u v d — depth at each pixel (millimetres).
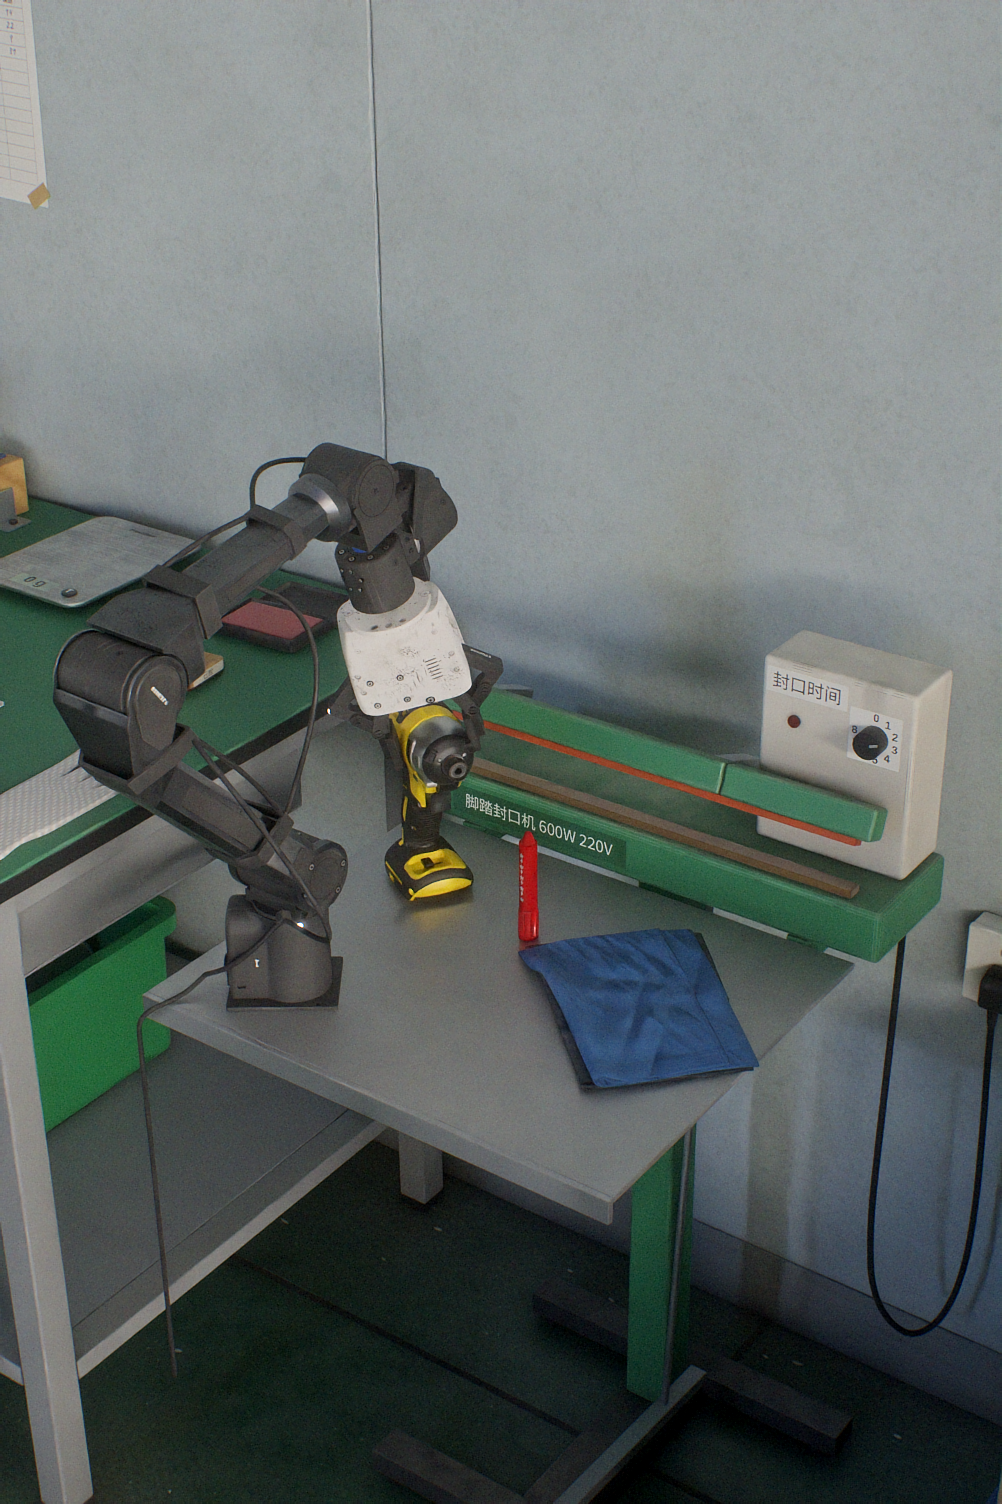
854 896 1917
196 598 1623
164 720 1606
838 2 1897
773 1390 2428
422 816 2004
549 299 2199
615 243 2127
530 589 2363
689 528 2207
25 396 2725
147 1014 1871
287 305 2409
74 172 2523
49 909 2091
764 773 1936
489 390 2289
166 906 2654
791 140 1974
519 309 2226
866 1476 2369
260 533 1690
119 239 2522
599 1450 2352
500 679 2440
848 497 2084
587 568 2305
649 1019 1834
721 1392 2443
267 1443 2418
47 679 2296
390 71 2205
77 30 2434
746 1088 2462
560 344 2213
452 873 2009
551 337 2216
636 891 2031
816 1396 2475
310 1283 2647
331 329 2385
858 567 2108
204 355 2514
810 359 2050
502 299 2234
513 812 2098
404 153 2235
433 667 1863
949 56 1857
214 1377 2509
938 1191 2355
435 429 2354
